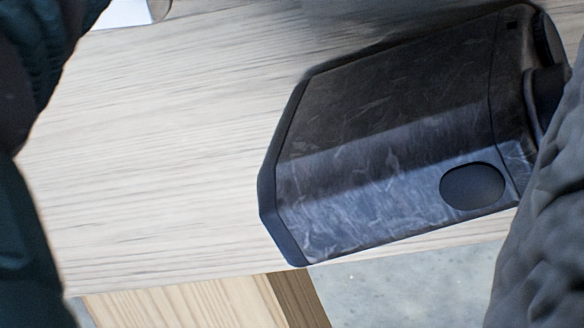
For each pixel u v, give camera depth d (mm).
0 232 53
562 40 333
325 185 293
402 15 340
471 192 280
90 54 370
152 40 362
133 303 471
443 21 338
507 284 114
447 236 383
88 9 81
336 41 349
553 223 109
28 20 68
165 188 396
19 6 67
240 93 367
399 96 302
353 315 1380
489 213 286
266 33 352
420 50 320
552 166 116
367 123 299
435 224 290
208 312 465
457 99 286
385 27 343
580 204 106
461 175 278
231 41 357
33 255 54
